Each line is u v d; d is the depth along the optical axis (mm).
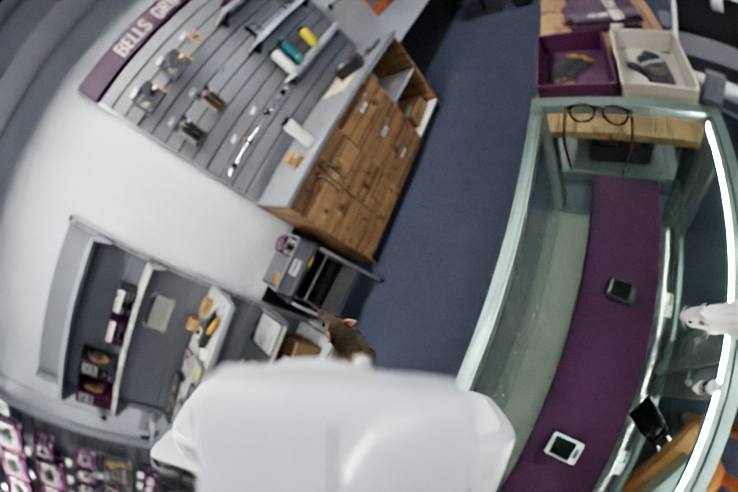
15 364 583
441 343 1462
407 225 1978
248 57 1429
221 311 1267
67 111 747
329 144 1531
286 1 1472
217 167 1462
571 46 700
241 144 1539
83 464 710
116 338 1012
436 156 2082
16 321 628
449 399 54
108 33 763
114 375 973
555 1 880
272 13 1437
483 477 104
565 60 722
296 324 2050
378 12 1770
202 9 1098
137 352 1219
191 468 90
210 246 1542
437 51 2815
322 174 1535
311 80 1781
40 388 706
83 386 856
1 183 503
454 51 2597
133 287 1166
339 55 1894
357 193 1744
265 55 1494
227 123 1445
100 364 933
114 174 1051
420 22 2537
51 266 825
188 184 1382
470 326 1400
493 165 1713
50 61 547
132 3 784
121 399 1120
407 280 1784
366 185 1787
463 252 1611
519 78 1852
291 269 1642
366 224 1842
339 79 1809
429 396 54
